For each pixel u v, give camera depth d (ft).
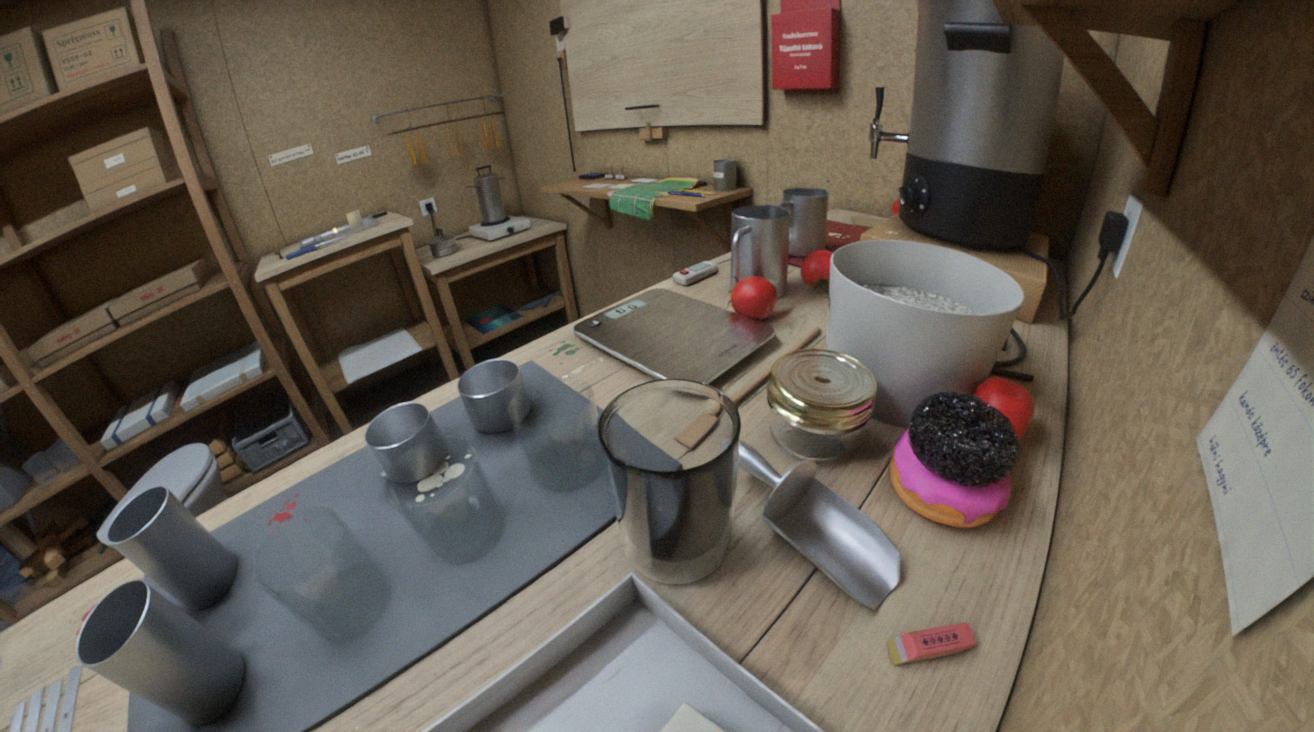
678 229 5.173
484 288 8.000
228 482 4.546
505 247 6.313
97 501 3.875
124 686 0.401
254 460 4.900
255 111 4.248
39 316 2.889
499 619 0.826
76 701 0.467
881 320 1.082
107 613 0.468
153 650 0.454
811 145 3.453
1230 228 0.379
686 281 2.225
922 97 1.758
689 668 0.708
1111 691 0.310
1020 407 0.950
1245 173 0.339
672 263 5.534
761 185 4.038
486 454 1.262
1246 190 0.336
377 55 5.078
